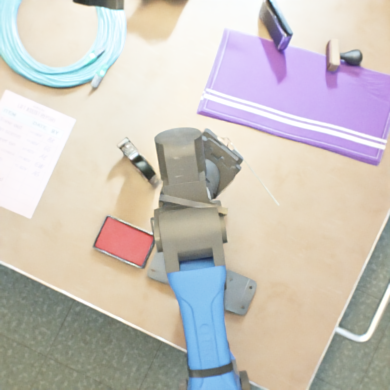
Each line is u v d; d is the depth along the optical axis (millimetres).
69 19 1143
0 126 1128
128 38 1139
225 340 663
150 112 1129
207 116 1126
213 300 652
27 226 1116
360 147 1118
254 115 1123
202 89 1131
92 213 1117
